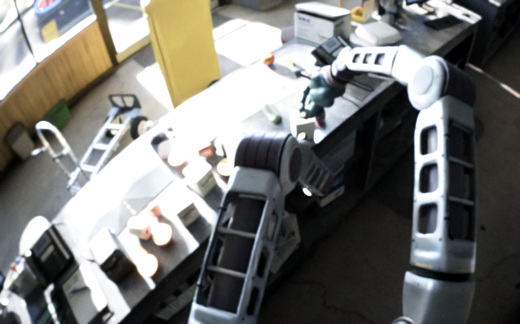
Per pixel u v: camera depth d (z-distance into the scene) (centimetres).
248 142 56.7
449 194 50.4
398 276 209.7
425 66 54.4
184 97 292.0
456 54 275.9
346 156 192.8
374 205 240.3
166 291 111.9
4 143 244.5
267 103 146.8
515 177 256.1
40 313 88.8
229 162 128.7
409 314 49.3
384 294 203.0
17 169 266.7
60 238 102.3
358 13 212.3
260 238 50.5
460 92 52.4
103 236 100.3
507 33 412.2
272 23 400.7
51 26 234.0
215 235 51.7
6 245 205.7
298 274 211.1
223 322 44.4
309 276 210.4
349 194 234.2
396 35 182.9
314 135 139.7
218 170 132.0
